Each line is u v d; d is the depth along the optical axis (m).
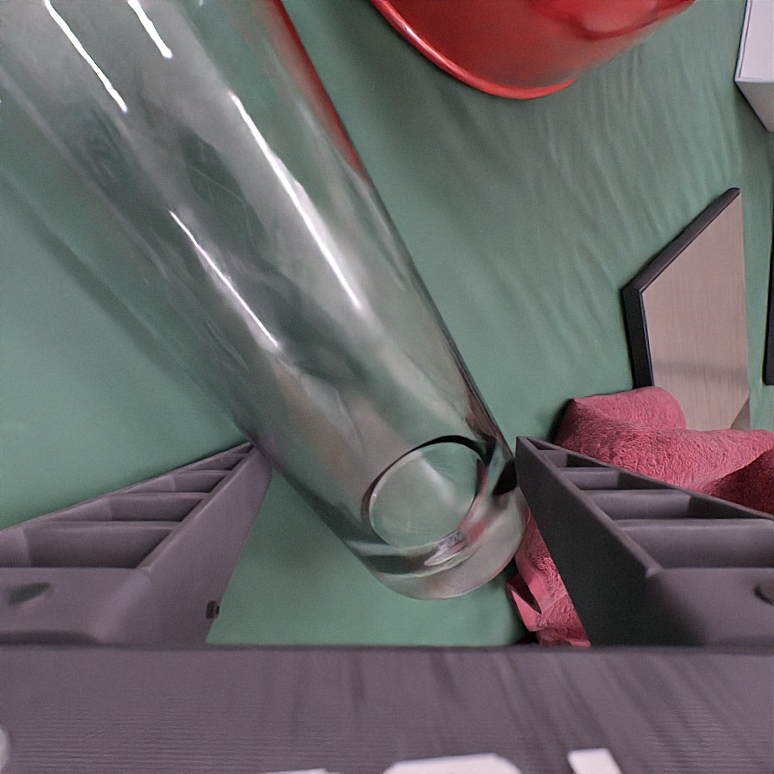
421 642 0.201
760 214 0.409
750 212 0.393
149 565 0.070
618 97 0.246
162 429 0.126
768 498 0.219
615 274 0.266
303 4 0.136
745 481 0.231
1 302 0.103
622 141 0.254
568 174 0.227
